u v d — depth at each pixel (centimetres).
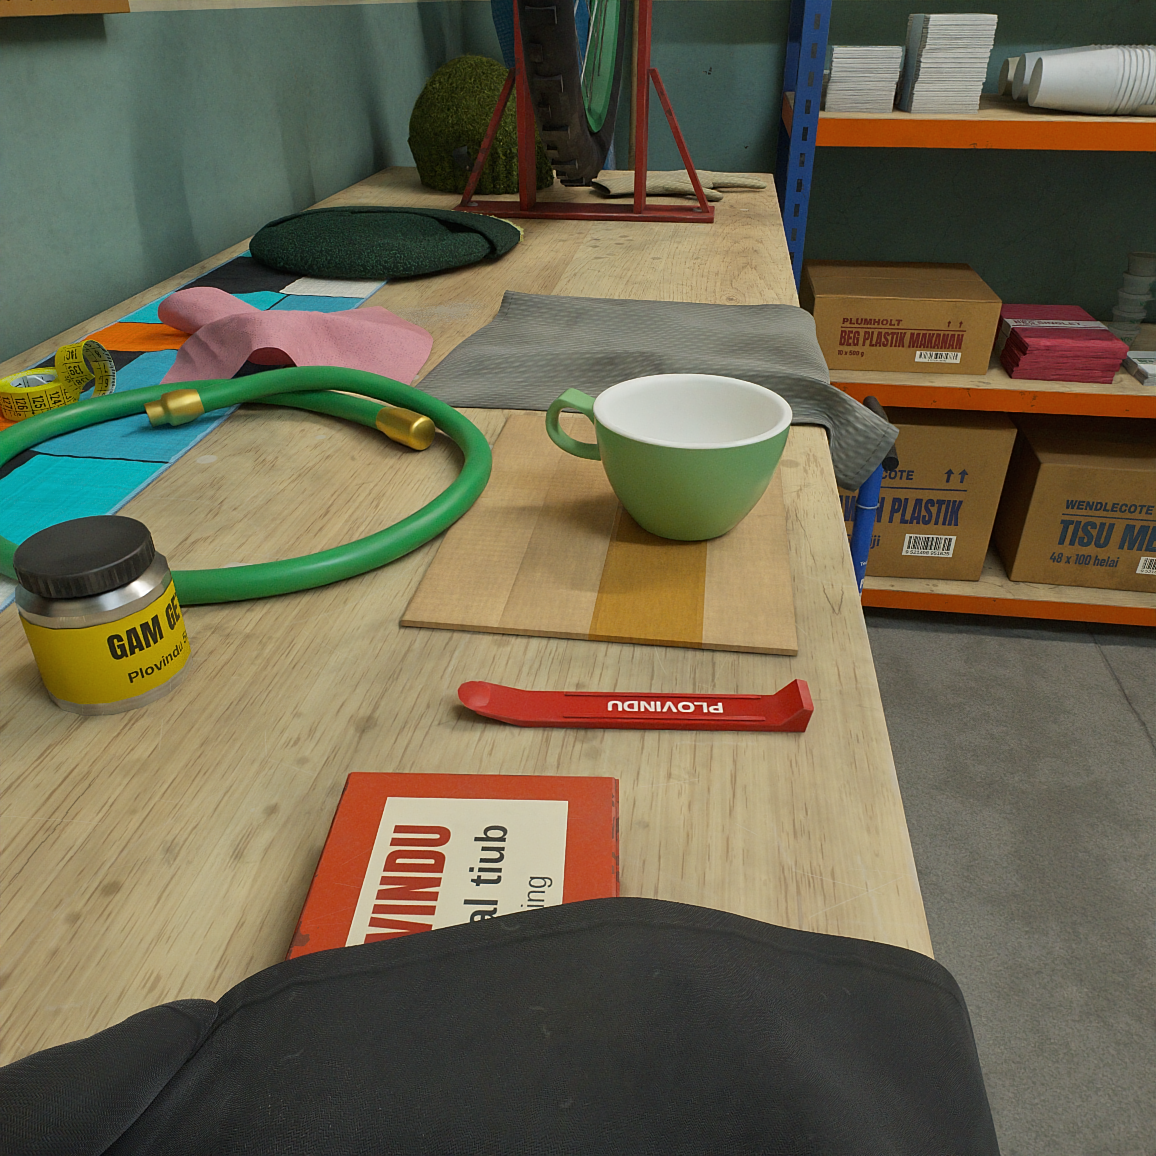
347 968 23.9
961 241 197.3
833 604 43.0
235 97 103.5
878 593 191.4
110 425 60.5
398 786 29.7
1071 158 186.9
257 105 108.5
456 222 96.4
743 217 116.7
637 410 49.5
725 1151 20.3
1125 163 186.1
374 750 34.8
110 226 83.8
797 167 153.1
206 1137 20.8
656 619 41.3
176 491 52.9
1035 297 201.0
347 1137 20.5
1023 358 168.6
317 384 61.0
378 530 49.0
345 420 61.6
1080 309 185.3
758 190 132.5
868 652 40.0
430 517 46.7
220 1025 23.6
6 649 40.2
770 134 191.8
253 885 29.5
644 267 95.6
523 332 76.9
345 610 42.7
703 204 114.7
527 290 88.3
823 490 52.8
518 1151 20.3
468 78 125.6
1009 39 178.2
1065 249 195.4
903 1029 24.9
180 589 42.1
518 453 56.2
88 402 59.7
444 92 125.7
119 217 84.9
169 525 49.5
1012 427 176.4
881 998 25.6
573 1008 22.9
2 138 70.5
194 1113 21.6
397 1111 20.8
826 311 170.2
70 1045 21.0
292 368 61.0
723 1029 22.4
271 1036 22.3
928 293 169.8
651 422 50.2
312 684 38.1
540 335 76.3
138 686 36.4
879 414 146.4
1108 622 187.8
